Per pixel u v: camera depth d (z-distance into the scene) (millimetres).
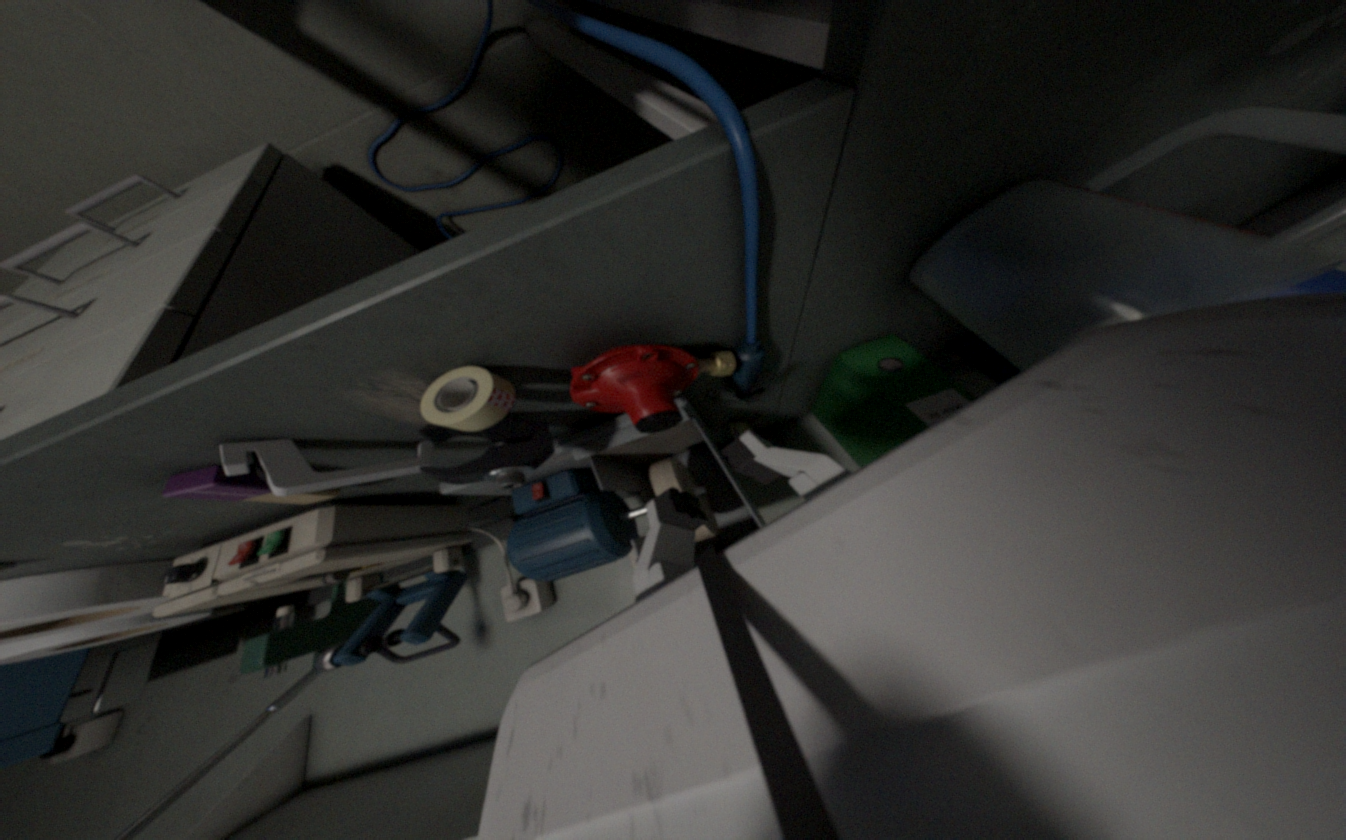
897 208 186
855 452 544
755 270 186
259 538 308
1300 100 205
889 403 343
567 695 75
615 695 66
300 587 376
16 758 404
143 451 184
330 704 652
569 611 618
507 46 523
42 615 276
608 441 327
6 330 369
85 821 668
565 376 246
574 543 349
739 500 469
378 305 143
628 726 60
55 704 441
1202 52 151
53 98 444
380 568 425
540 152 670
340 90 513
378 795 490
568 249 146
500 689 587
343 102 526
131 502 227
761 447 96
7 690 423
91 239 496
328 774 595
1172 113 182
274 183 457
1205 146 220
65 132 472
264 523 335
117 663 608
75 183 520
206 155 534
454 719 584
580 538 350
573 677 78
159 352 253
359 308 142
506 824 64
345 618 474
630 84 285
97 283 364
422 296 146
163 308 271
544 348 207
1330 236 352
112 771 703
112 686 592
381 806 459
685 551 108
